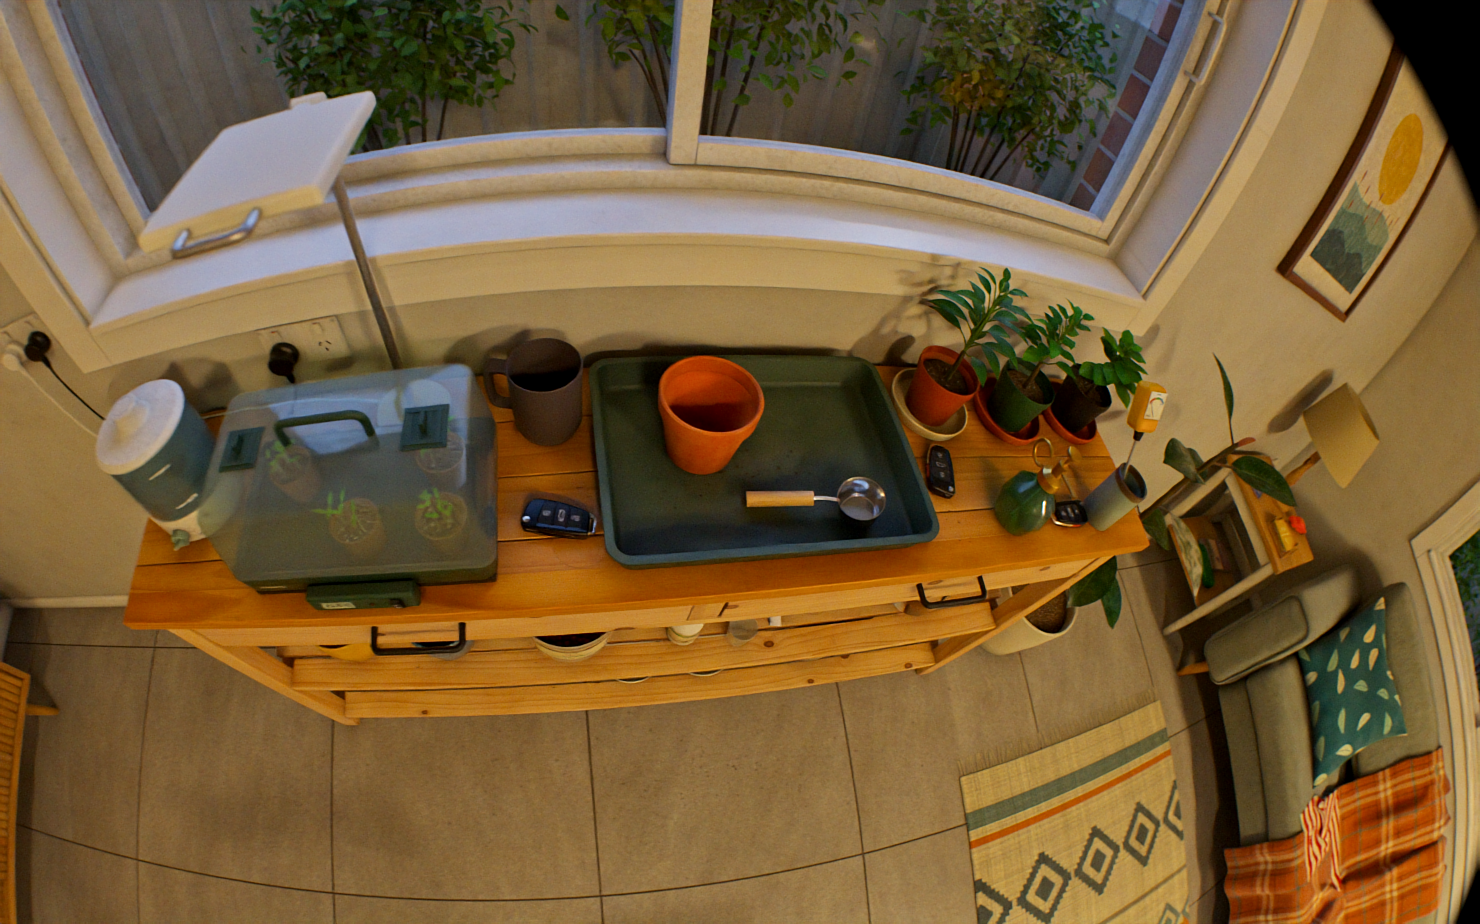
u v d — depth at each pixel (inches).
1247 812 32.11
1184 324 25.49
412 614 24.22
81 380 25.94
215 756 48.19
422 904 42.94
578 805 47.27
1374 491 25.76
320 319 25.74
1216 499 52.61
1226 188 14.71
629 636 39.65
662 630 39.82
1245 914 26.28
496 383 29.99
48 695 49.65
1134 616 53.16
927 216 24.87
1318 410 26.91
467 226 23.22
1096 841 41.27
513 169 24.01
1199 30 9.55
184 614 24.07
